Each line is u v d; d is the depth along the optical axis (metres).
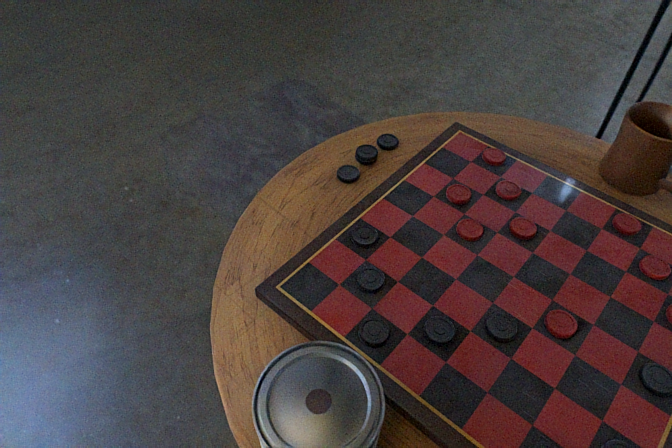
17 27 2.402
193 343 1.304
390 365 0.481
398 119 0.769
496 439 0.436
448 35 2.422
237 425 0.456
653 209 0.649
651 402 0.461
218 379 0.485
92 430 1.152
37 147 1.815
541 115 1.999
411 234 0.592
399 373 0.475
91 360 1.267
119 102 2.008
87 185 1.688
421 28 2.464
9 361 1.261
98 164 1.759
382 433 0.453
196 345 1.300
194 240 1.536
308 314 0.517
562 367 0.482
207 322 1.346
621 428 0.444
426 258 0.568
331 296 0.532
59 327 1.328
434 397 0.460
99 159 1.777
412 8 2.607
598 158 0.715
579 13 2.603
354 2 2.642
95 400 1.199
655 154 0.614
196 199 1.653
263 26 2.450
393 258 0.568
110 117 1.941
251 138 1.870
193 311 1.368
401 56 2.283
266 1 2.632
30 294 1.395
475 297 0.534
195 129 1.901
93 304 1.377
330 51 2.302
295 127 1.919
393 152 0.716
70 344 1.296
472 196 0.637
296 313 0.517
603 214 0.619
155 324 1.339
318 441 0.363
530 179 0.660
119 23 2.445
